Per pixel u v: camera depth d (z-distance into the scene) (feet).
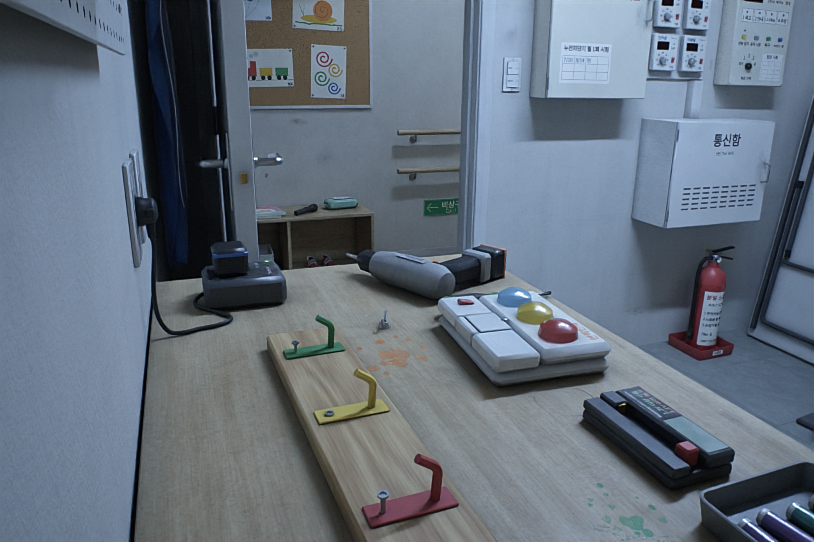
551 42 7.039
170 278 6.105
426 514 1.489
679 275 9.289
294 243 12.591
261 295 2.996
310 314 2.936
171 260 4.194
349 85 12.098
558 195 8.137
